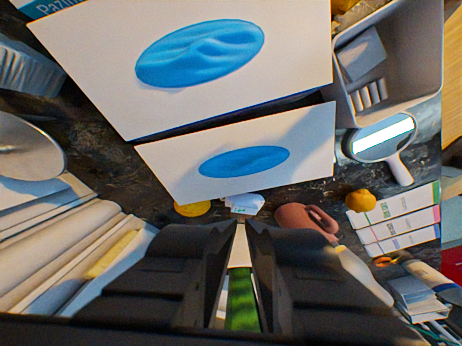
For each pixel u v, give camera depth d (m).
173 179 0.169
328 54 0.115
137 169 0.231
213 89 0.123
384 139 0.216
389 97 0.191
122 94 0.121
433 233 0.372
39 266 0.154
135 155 0.218
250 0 0.097
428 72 0.152
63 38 0.102
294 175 0.175
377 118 0.174
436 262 0.469
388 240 0.378
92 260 0.191
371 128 0.206
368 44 0.149
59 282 0.157
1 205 0.144
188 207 0.236
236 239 0.257
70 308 0.142
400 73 0.171
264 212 0.300
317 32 0.107
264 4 0.098
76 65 0.110
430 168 0.262
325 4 0.100
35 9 0.096
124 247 0.217
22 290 0.142
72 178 0.226
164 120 0.134
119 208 0.267
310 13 0.102
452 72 0.292
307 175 0.176
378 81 0.174
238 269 0.224
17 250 0.147
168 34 0.103
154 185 0.249
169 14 0.098
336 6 0.129
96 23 0.099
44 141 0.116
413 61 0.155
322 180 0.263
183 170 0.163
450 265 1.974
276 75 0.120
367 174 0.262
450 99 0.320
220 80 0.120
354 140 0.213
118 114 0.129
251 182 0.178
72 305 0.144
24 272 0.143
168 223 0.302
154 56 0.105
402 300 0.537
